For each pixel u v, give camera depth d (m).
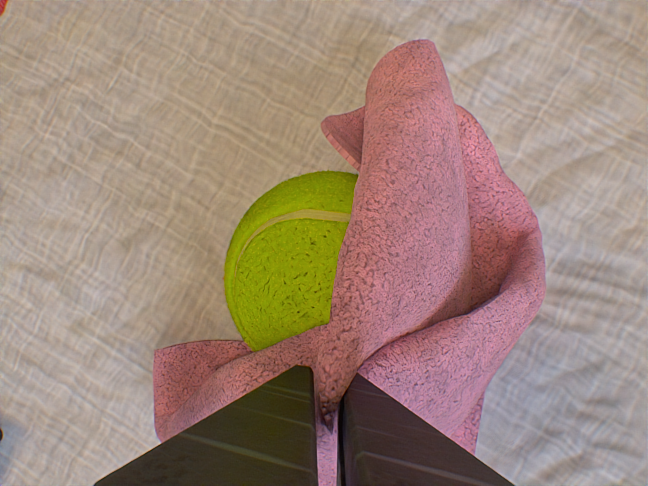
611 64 0.172
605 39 0.172
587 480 0.170
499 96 0.177
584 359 0.171
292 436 0.069
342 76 0.185
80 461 0.196
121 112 0.197
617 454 0.169
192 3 0.193
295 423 0.074
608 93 0.172
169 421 0.171
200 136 0.192
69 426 0.197
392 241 0.105
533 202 0.175
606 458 0.169
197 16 0.193
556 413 0.172
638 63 0.171
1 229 0.203
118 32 0.197
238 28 0.191
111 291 0.195
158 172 0.194
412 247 0.108
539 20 0.176
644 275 0.169
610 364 0.170
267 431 0.070
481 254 0.171
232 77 0.191
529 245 0.158
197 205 0.191
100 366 0.195
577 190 0.173
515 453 0.174
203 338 0.190
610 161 0.171
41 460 0.198
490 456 0.175
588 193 0.172
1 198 0.203
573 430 0.171
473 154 0.165
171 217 0.193
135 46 0.196
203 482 0.055
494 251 0.170
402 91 0.137
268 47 0.189
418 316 0.115
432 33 0.181
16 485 0.199
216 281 0.190
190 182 0.192
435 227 0.118
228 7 0.191
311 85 0.186
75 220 0.198
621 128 0.171
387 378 0.108
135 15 0.197
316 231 0.119
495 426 0.175
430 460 0.067
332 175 0.136
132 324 0.194
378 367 0.107
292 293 0.117
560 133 0.174
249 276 0.124
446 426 0.139
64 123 0.200
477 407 0.174
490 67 0.178
